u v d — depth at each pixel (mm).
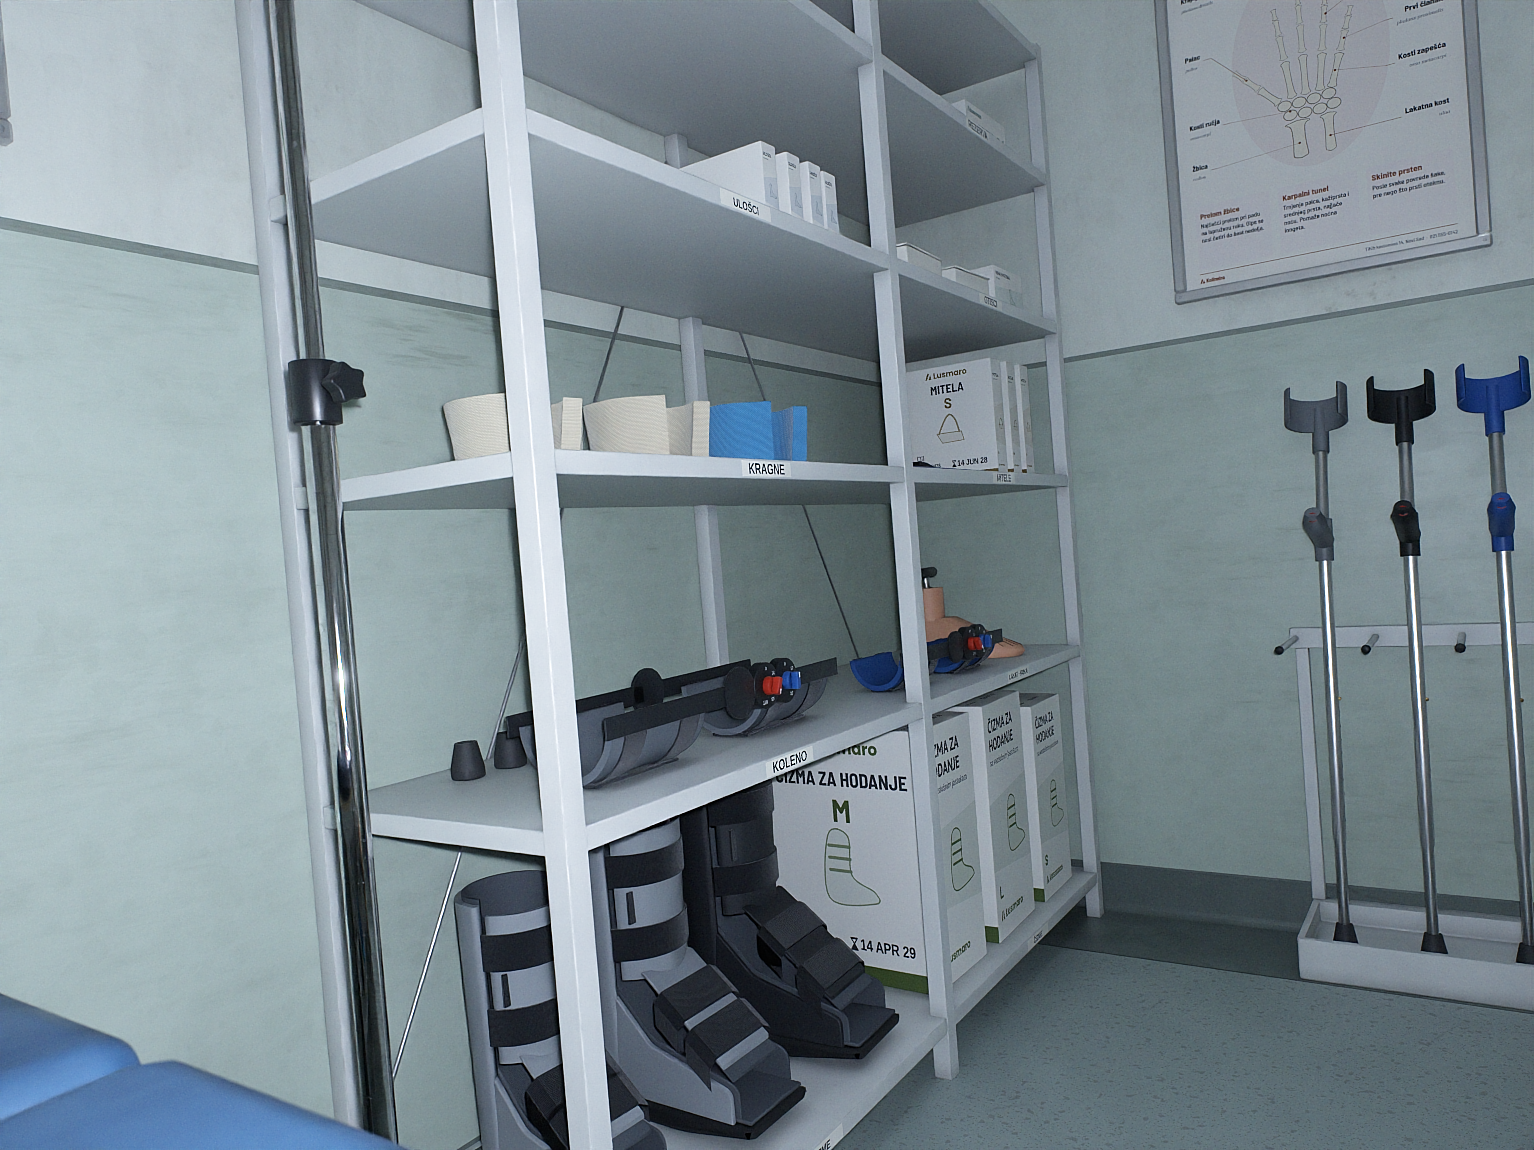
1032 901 2131
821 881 1886
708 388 1958
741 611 2006
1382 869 2093
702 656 1900
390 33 1415
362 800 963
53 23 1075
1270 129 2116
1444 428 1992
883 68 1682
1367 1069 1623
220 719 1177
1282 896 2193
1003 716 2053
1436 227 1975
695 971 1492
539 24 1459
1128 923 2293
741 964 1621
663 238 1406
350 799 956
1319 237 2081
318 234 1282
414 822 1147
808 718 1606
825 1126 1398
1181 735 2287
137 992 1091
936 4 2033
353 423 1336
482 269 1483
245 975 1185
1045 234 2312
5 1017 458
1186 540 2257
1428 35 1963
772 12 1477
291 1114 357
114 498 1098
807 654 2191
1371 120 2021
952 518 2548
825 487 1634
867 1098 1469
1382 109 2010
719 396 1985
